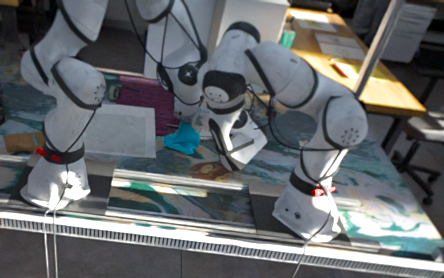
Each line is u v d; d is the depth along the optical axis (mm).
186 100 1441
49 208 1279
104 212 1299
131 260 2319
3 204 1314
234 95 1139
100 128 1742
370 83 2508
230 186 1487
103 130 1732
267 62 1064
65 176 1278
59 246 2335
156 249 2403
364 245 1344
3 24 2361
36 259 2246
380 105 2302
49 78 1115
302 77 1081
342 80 2493
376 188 1644
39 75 1128
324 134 1135
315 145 1199
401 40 5039
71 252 2312
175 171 1574
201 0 2216
